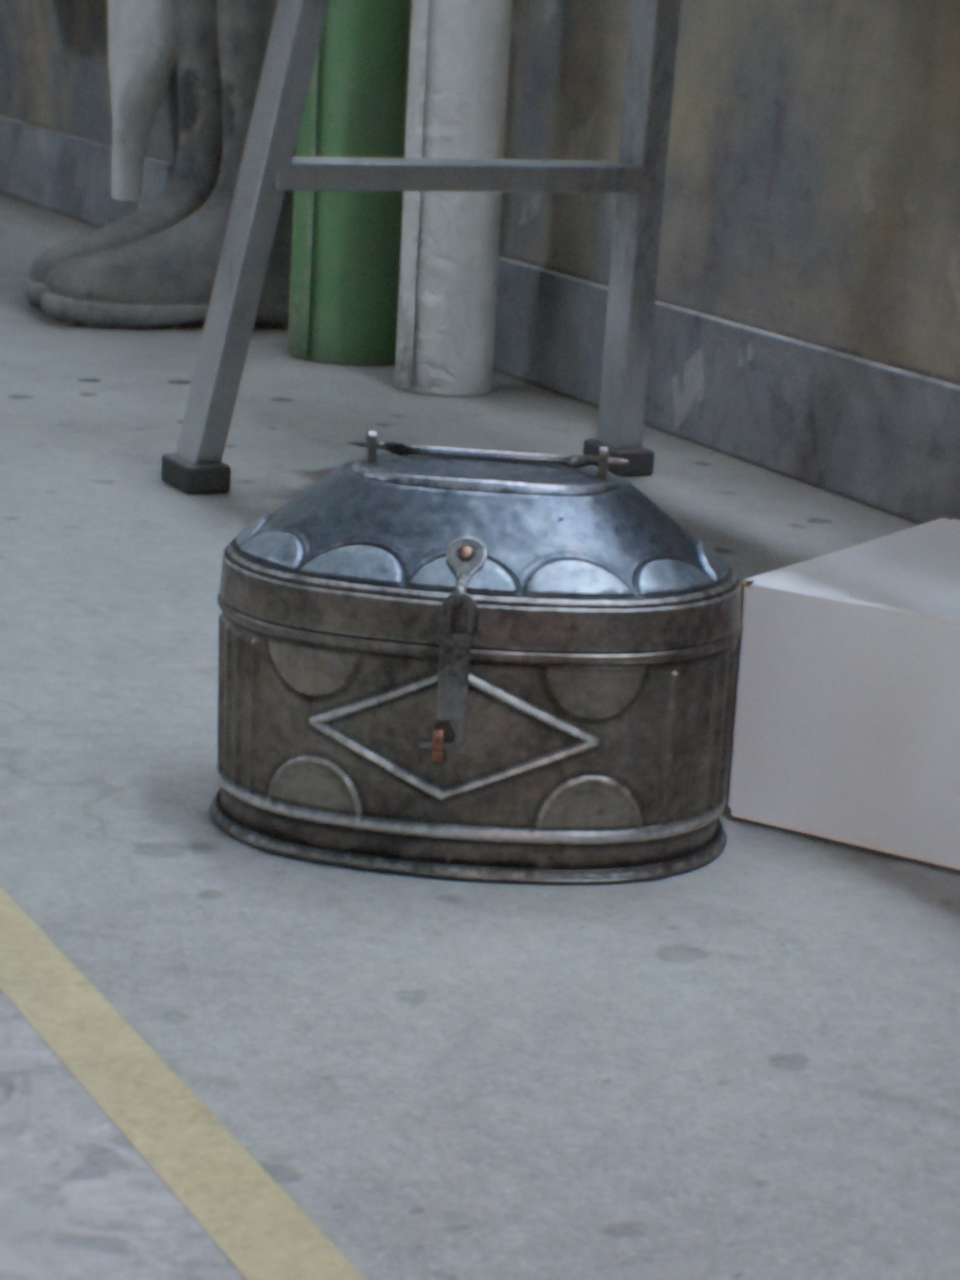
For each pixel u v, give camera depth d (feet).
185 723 5.181
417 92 8.657
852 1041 3.854
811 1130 3.561
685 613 4.385
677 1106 3.612
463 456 4.598
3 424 7.994
